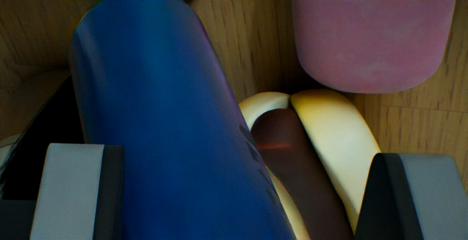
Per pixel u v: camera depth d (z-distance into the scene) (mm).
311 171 349
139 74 94
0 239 74
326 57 304
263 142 329
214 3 338
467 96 353
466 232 71
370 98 368
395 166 77
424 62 302
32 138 255
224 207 78
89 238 69
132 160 85
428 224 72
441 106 362
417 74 307
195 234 75
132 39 99
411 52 297
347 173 340
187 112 88
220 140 86
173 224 77
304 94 342
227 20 345
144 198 81
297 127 330
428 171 77
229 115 91
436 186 76
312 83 367
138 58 96
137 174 83
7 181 247
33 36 378
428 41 293
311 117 330
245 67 367
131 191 83
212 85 94
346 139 329
